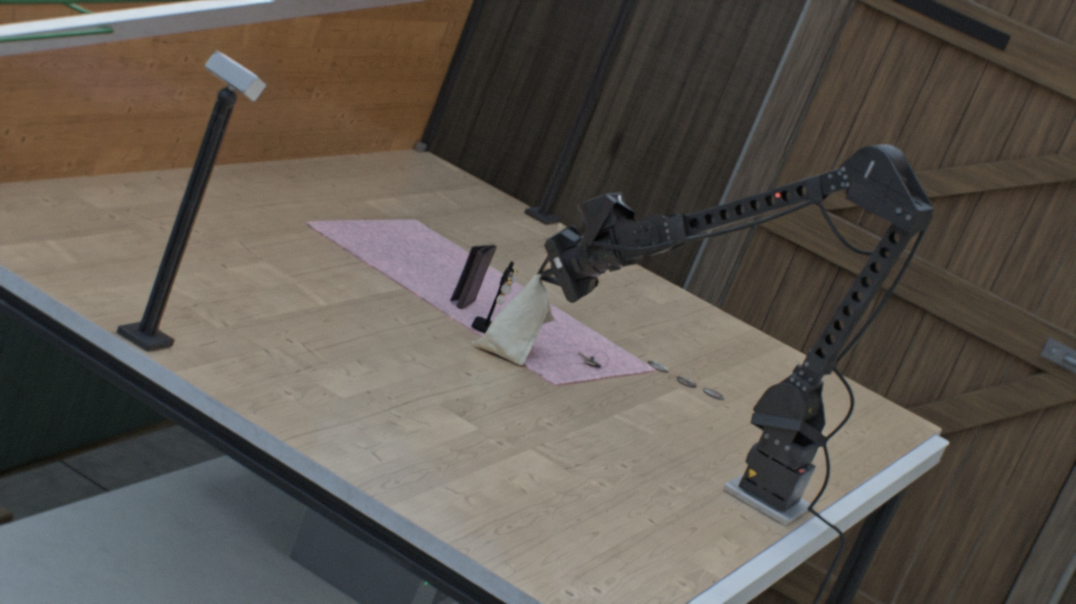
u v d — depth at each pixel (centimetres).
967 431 437.2
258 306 300.0
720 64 455.4
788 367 380.6
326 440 263.5
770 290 452.6
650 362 348.8
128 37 148.9
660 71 461.3
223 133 261.7
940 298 433.5
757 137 447.1
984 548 439.0
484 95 482.6
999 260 429.3
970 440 437.2
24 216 296.8
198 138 348.5
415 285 337.2
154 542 358.4
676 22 457.9
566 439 298.5
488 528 257.6
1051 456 430.0
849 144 440.2
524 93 478.1
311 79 372.6
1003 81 423.9
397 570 362.5
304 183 368.9
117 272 290.4
